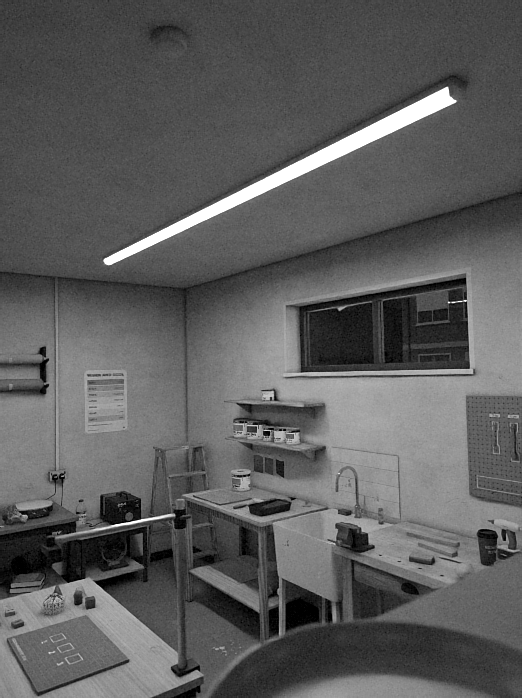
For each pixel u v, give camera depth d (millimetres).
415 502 3265
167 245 3736
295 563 3280
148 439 5276
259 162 2303
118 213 2980
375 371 3503
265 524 3502
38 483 4626
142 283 5244
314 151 2156
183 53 1512
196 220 2953
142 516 5197
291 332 4307
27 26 1382
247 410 4613
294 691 364
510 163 2375
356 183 2585
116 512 4592
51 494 4687
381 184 2607
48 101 1758
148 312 5344
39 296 4709
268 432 4218
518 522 2754
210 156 2229
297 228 3368
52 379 4741
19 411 4561
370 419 3559
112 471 5035
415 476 3267
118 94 1724
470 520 2970
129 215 3021
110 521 4685
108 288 5101
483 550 2531
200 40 1455
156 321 5393
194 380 5438
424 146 2175
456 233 3058
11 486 4493
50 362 4738
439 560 2609
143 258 4132
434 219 3177
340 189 2666
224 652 3488
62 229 3277
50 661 1918
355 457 3653
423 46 1503
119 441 5092
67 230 3302
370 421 3559
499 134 2078
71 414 4828
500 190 2732
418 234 3267
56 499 4711
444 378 3112
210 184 2557
